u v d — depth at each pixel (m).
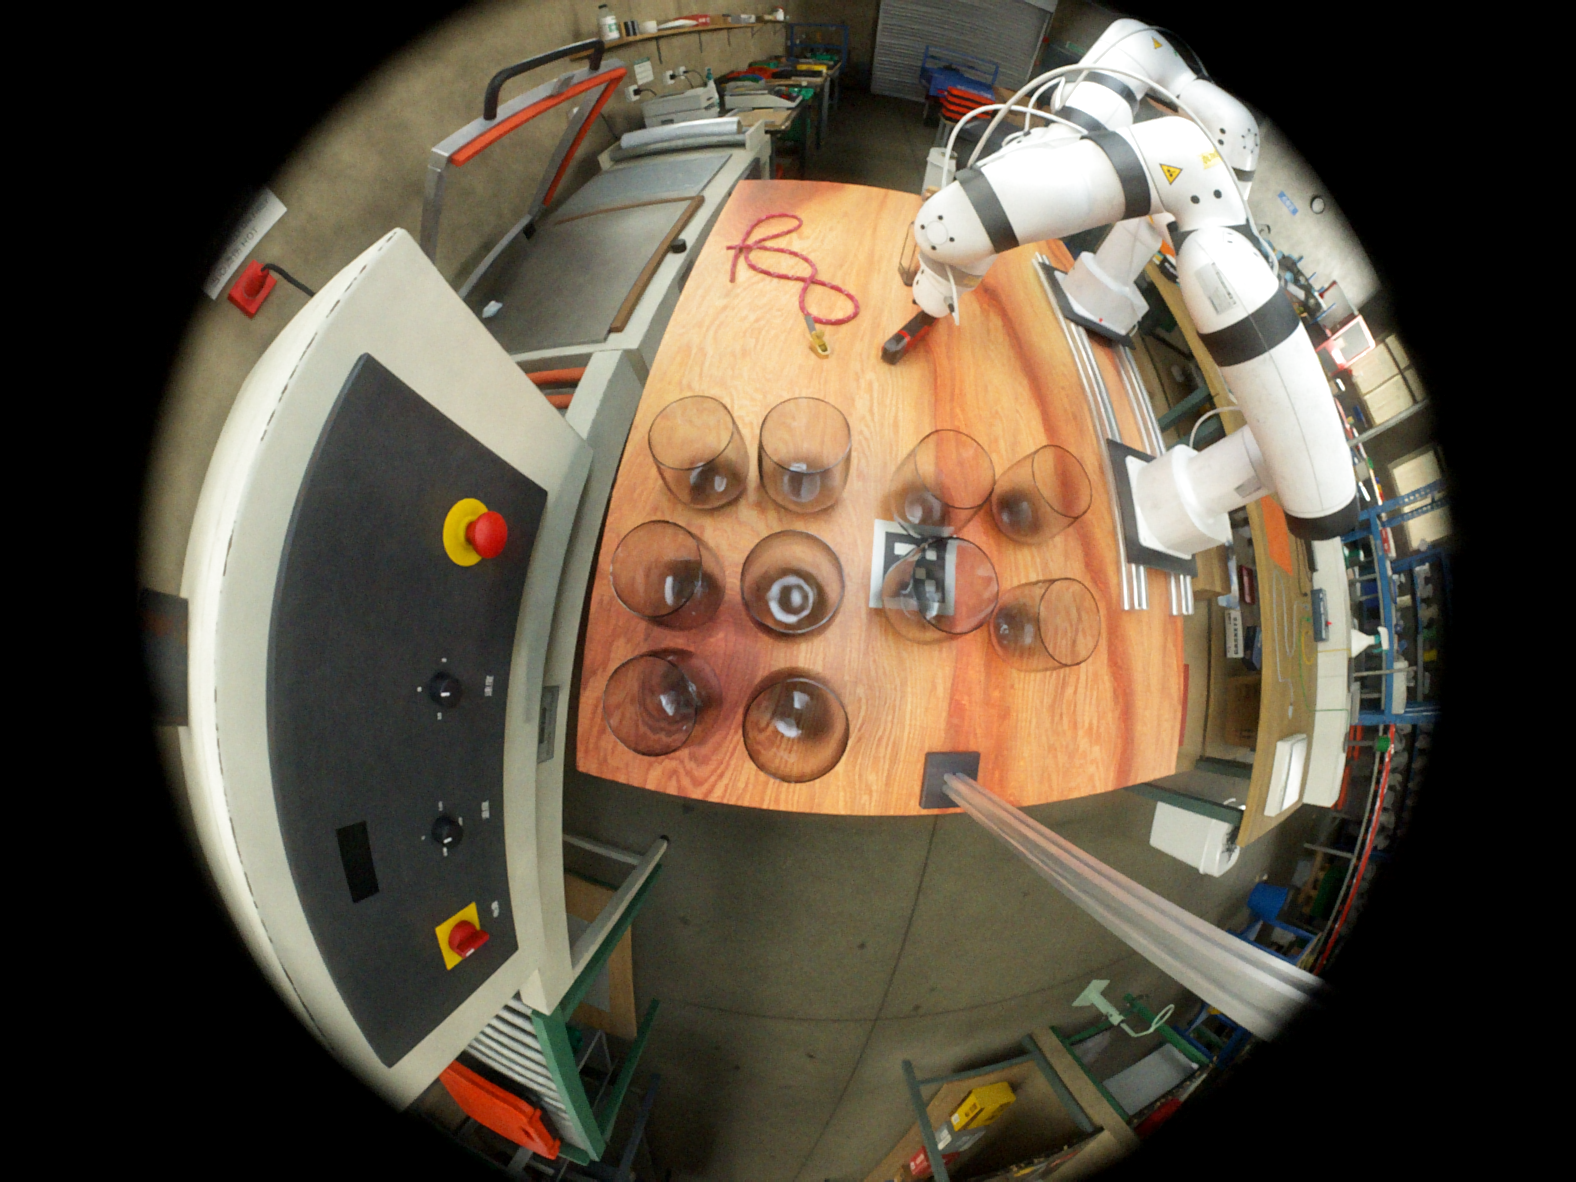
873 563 0.377
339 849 0.089
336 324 0.082
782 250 0.473
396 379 0.142
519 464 0.319
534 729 0.382
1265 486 0.180
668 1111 0.655
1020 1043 0.783
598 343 0.541
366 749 0.139
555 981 0.338
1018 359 0.439
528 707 0.372
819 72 1.143
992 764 0.337
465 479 0.237
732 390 0.417
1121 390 0.440
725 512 0.386
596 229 0.621
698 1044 0.845
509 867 0.294
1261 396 0.104
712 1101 0.713
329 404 0.100
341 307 0.080
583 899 0.811
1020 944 0.962
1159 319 1.190
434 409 0.185
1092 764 0.332
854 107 2.567
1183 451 0.295
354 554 0.138
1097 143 0.096
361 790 0.125
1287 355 0.070
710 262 0.474
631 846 1.072
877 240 0.492
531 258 0.609
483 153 0.381
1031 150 0.128
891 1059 0.819
